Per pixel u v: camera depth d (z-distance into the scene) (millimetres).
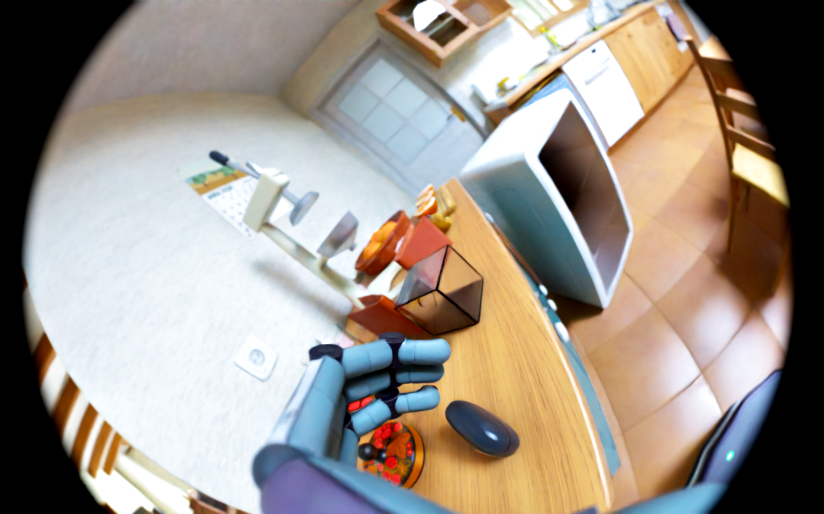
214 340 366
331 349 88
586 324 880
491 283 291
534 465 111
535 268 1033
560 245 731
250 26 596
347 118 1805
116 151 239
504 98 1192
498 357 210
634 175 975
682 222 580
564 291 988
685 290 485
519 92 1063
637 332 631
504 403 170
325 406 56
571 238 649
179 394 241
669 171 709
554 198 580
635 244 825
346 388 95
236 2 345
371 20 1175
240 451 265
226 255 503
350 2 971
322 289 712
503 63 1349
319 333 600
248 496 207
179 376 261
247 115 986
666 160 740
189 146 541
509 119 831
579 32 940
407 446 191
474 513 109
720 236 343
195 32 326
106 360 133
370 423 97
